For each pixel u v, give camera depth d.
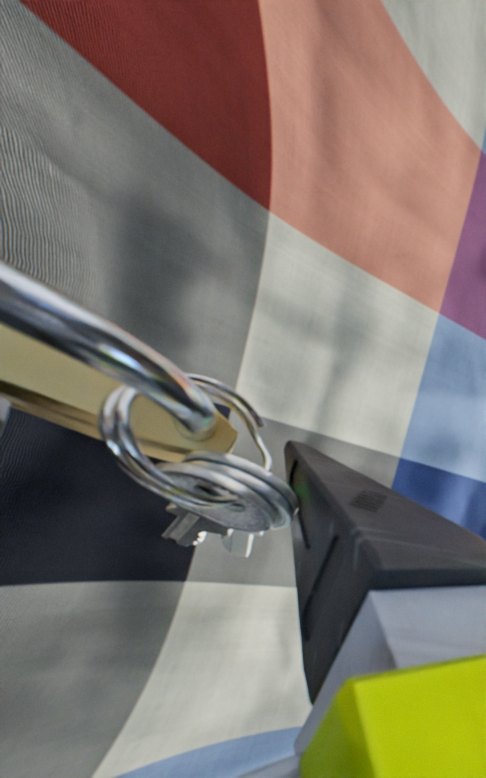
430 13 0.168
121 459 0.062
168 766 0.171
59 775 0.158
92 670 0.152
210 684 0.170
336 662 0.064
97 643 0.150
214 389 0.075
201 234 0.141
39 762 0.154
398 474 0.195
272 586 0.175
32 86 0.129
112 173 0.133
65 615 0.145
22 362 0.066
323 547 0.073
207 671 0.169
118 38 0.134
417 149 0.170
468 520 0.224
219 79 0.141
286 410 0.163
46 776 0.156
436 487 0.208
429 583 0.064
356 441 0.181
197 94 0.139
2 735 0.149
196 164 0.139
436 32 0.170
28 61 0.129
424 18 0.167
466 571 0.067
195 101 0.139
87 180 0.131
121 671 0.155
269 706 0.186
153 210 0.136
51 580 0.141
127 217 0.134
